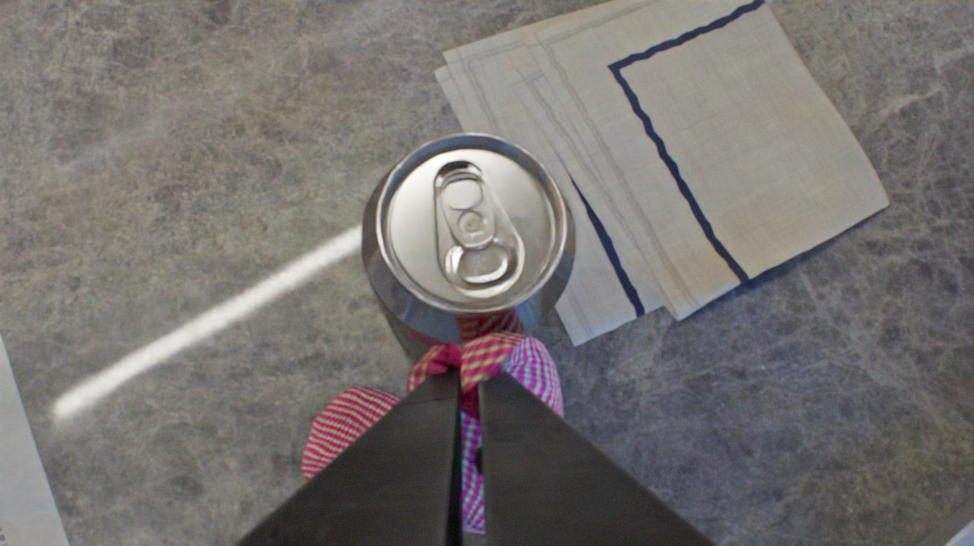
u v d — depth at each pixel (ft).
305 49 1.056
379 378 0.932
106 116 1.005
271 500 0.881
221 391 0.912
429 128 1.035
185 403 0.905
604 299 0.976
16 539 0.844
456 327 0.571
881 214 1.051
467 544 0.883
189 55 1.040
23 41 1.028
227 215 0.977
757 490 0.927
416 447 0.301
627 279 0.986
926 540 0.911
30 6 1.045
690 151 1.040
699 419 0.947
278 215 0.983
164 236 0.963
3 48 1.022
